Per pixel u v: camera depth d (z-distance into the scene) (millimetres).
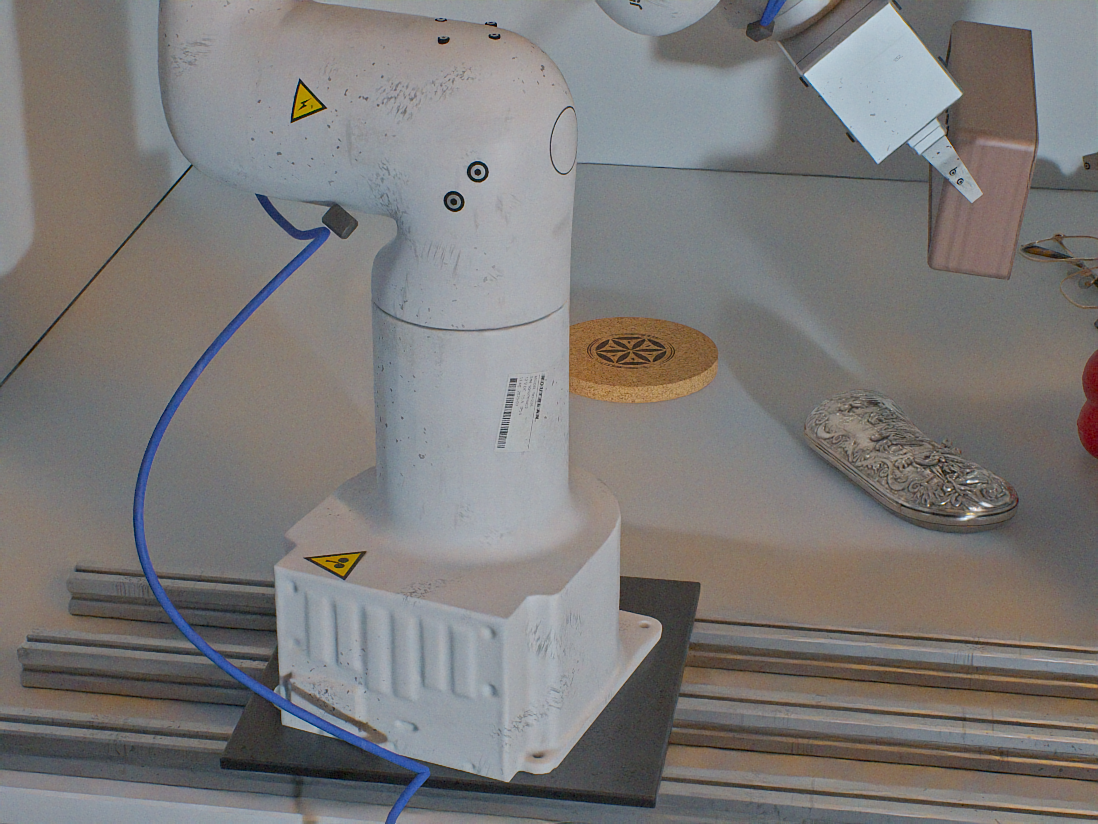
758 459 1306
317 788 1013
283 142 952
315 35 951
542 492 998
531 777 984
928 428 1341
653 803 973
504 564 989
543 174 936
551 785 979
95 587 1144
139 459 1304
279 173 963
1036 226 1622
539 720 990
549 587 972
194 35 961
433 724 985
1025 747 1027
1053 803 979
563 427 1001
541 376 975
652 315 1484
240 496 1266
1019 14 1641
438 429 974
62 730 1026
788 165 1711
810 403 1370
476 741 979
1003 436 1332
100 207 1541
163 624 1147
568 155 947
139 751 1019
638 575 1190
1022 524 1239
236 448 1317
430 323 956
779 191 1682
